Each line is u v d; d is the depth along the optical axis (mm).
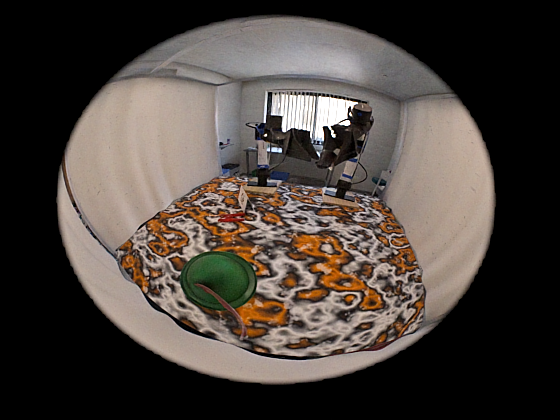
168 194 646
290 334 171
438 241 238
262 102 2168
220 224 548
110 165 242
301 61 895
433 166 325
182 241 435
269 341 147
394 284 262
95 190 178
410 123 421
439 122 169
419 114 296
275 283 327
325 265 385
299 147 358
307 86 1730
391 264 347
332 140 355
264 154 739
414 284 222
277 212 649
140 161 405
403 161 590
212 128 824
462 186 134
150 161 458
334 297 274
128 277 625
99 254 118
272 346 130
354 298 258
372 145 2113
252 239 485
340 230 541
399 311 145
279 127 393
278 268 377
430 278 177
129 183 373
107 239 238
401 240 453
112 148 222
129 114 208
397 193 655
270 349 118
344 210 685
